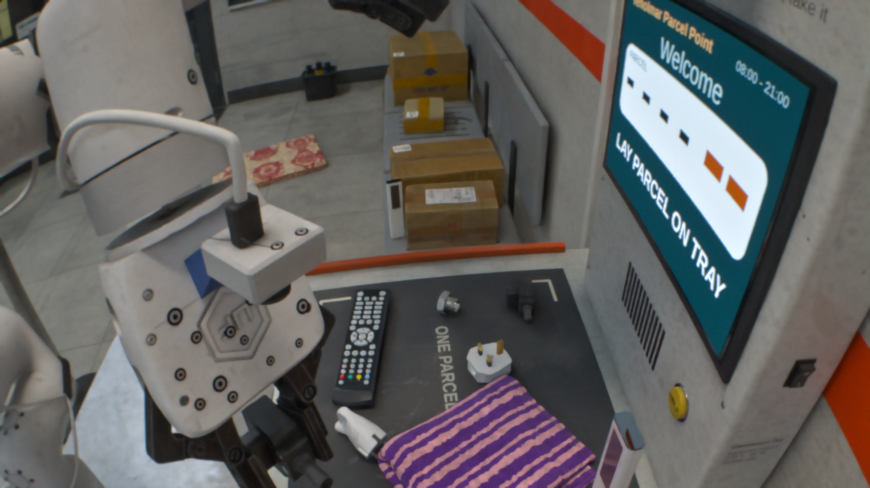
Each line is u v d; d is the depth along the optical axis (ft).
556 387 2.490
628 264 2.232
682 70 1.424
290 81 10.971
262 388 0.935
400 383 2.479
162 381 0.788
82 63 0.512
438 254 2.966
